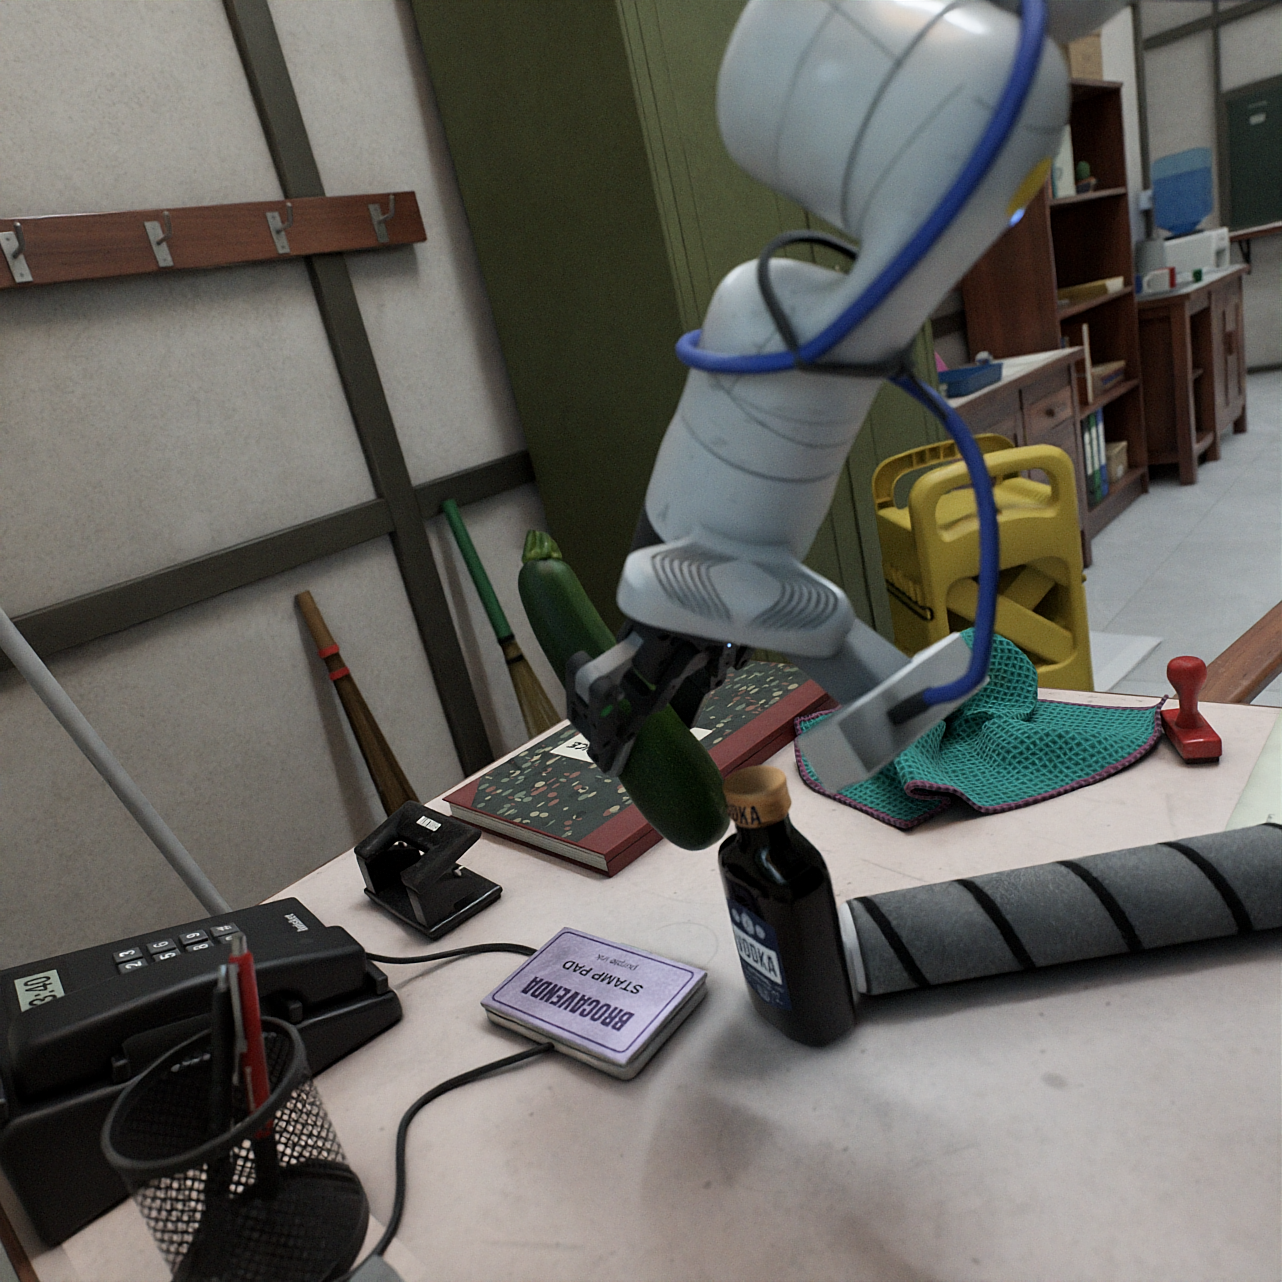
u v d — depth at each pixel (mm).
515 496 1977
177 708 1501
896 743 354
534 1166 435
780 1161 407
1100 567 3261
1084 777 632
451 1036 537
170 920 1507
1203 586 2885
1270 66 5483
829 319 295
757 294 321
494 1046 520
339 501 1688
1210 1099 388
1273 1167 355
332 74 1639
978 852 588
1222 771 608
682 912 601
